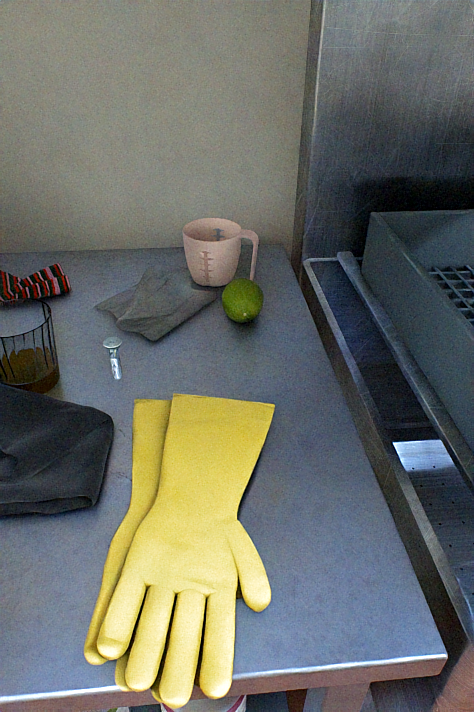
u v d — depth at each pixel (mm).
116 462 517
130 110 827
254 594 394
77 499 469
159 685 355
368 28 715
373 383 998
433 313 599
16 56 770
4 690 354
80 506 466
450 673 429
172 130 850
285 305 760
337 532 455
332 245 902
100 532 453
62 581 417
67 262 866
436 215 787
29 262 865
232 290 692
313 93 767
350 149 809
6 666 366
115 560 427
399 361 660
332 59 733
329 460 521
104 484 495
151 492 487
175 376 627
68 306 754
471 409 527
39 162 860
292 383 618
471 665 402
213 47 787
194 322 722
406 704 526
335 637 384
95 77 796
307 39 792
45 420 531
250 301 685
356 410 640
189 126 849
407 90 767
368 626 390
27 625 389
